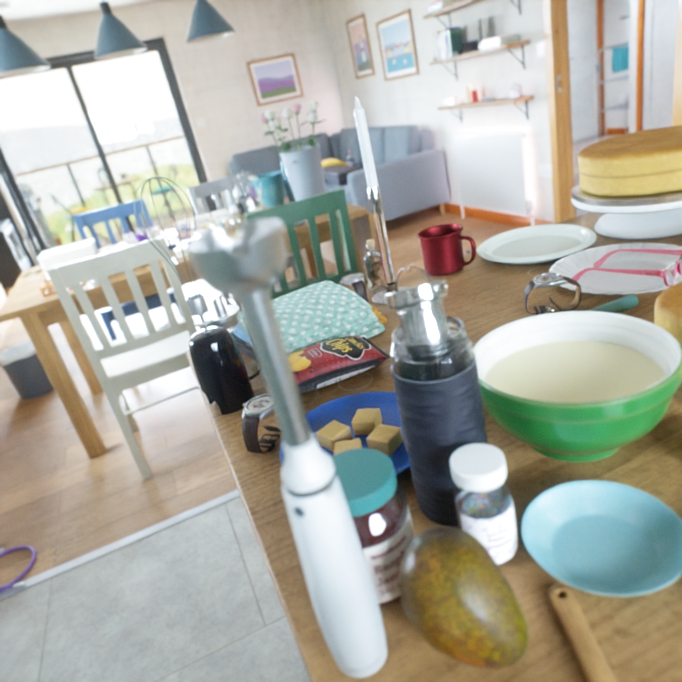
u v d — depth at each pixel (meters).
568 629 0.383
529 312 0.843
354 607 0.359
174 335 2.220
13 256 5.301
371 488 0.404
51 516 2.225
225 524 1.965
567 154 3.826
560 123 3.739
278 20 6.217
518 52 3.847
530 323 0.624
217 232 0.294
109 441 2.675
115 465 2.469
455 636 0.355
